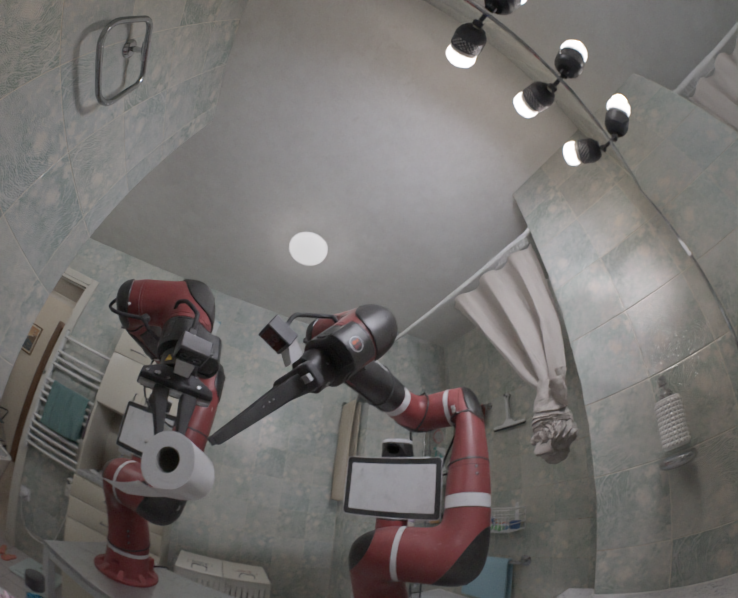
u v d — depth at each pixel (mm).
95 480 809
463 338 2261
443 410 711
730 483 171
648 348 499
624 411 508
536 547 969
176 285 431
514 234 1417
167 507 446
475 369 2006
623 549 325
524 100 467
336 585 1253
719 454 228
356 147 1133
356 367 384
